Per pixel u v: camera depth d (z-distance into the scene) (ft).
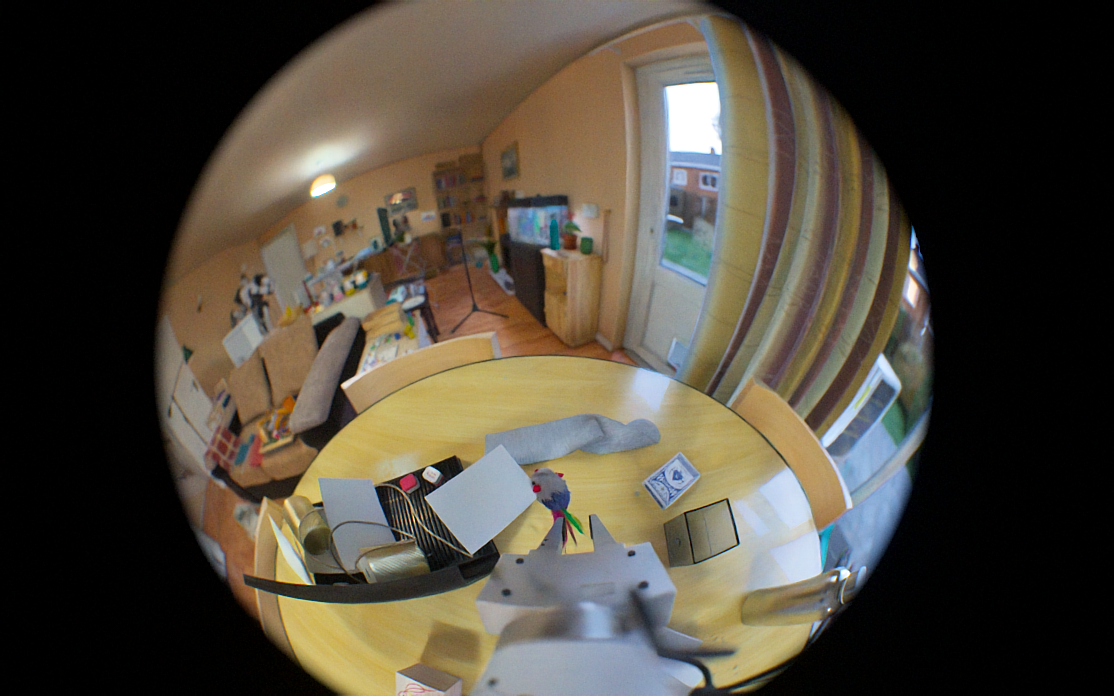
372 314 4.236
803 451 0.964
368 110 2.145
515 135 5.761
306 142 1.642
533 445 1.299
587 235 5.024
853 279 0.516
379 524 0.758
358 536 0.613
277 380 2.496
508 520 0.925
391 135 4.382
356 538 0.595
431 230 11.224
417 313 4.693
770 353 1.711
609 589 0.272
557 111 3.568
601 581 0.302
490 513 0.915
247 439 1.843
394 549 0.589
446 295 9.490
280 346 2.595
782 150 0.627
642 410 1.471
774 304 1.637
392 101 2.296
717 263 2.260
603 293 5.346
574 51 1.621
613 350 5.876
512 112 5.141
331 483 0.709
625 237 4.009
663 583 0.246
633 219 3.824
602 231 4.498
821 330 0.986
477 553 0.790
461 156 8.581
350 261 6.245
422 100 2.873
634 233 4.036
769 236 1.314
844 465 1.675
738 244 1.840
